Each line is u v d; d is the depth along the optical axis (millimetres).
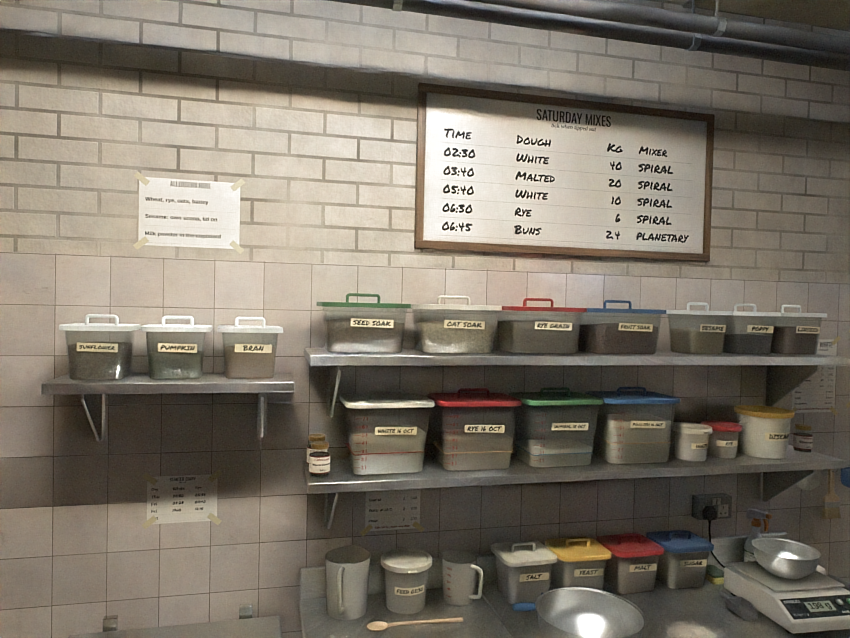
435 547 2210
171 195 1973
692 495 2448
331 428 2112
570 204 2282
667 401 2125
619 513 2377
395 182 2141
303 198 2070
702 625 1962
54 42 1886
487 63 2207
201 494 2018
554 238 2271
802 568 2022
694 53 2400
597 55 2305
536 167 2247
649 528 2409
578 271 2310
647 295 2380
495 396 2113
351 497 2135
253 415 2051
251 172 2029
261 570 2071
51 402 1910
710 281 2444
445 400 1999
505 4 1730
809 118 2532
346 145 2099
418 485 1899
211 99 1995
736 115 2451
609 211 2320
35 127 1880
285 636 2095
